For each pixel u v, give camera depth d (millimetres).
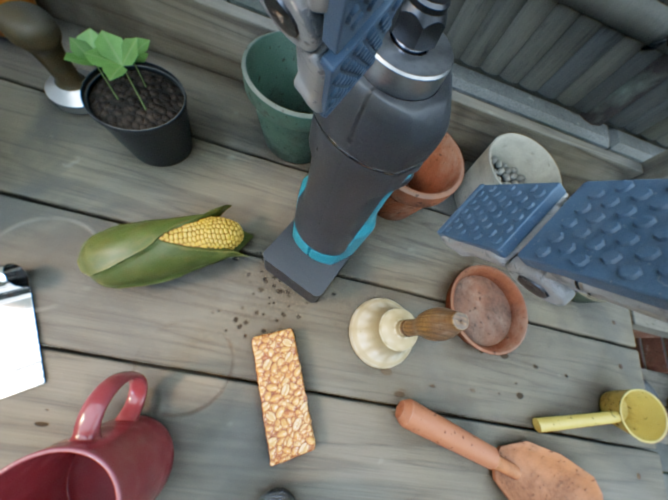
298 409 280
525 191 81
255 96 283
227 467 264
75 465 236
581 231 57
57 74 302
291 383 285
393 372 330
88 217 303
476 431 332
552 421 342
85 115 336
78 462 237
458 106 381
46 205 308
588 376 395
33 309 264
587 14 433
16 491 185
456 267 398
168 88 297
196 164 351
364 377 320
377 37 68
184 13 333
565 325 413
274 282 329
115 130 267
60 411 248
